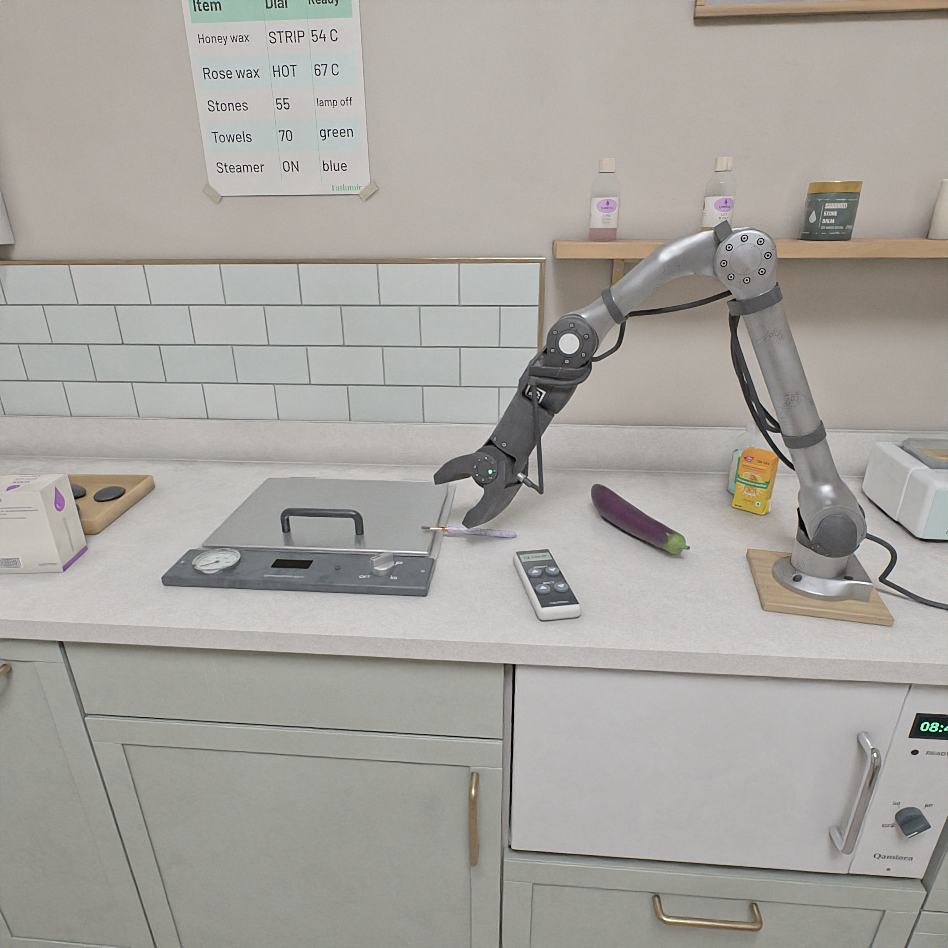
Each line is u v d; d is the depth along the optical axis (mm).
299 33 1045
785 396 773
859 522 769
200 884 1020
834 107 1022
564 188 1102
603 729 817
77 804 971
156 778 933
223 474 1278
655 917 955
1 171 1174
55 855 1024
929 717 768
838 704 770
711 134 1052
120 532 1044
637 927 967
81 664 859
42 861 1033
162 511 1118
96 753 918
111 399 1324
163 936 1077
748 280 726
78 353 1291
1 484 904
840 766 806
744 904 927
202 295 1222
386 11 1025
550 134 1072
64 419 1343
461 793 890
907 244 956
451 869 953
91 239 1208
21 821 998
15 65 1103
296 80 1072
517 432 890
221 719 875
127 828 977
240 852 980
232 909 1037
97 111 1120
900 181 1054
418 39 1036
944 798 817
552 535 1021
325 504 1100
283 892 1009
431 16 1022
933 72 992
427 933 1017
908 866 868
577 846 903
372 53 1049
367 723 855
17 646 852
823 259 1110
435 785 888
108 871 1022
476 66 1043
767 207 1086
